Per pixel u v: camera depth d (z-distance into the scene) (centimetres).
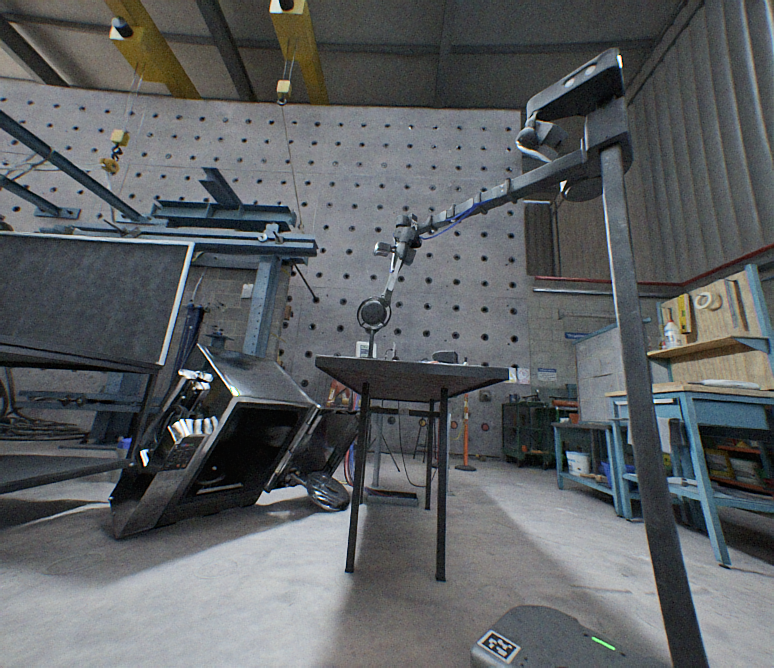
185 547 131.0
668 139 639.1
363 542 146.7
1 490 132.4
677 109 626.5
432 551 142.6
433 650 83.9
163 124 694.0
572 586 123.4
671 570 54.0
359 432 132.9
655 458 57.8
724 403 184.8
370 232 612.9
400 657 80.7
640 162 704.4
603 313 511.6
